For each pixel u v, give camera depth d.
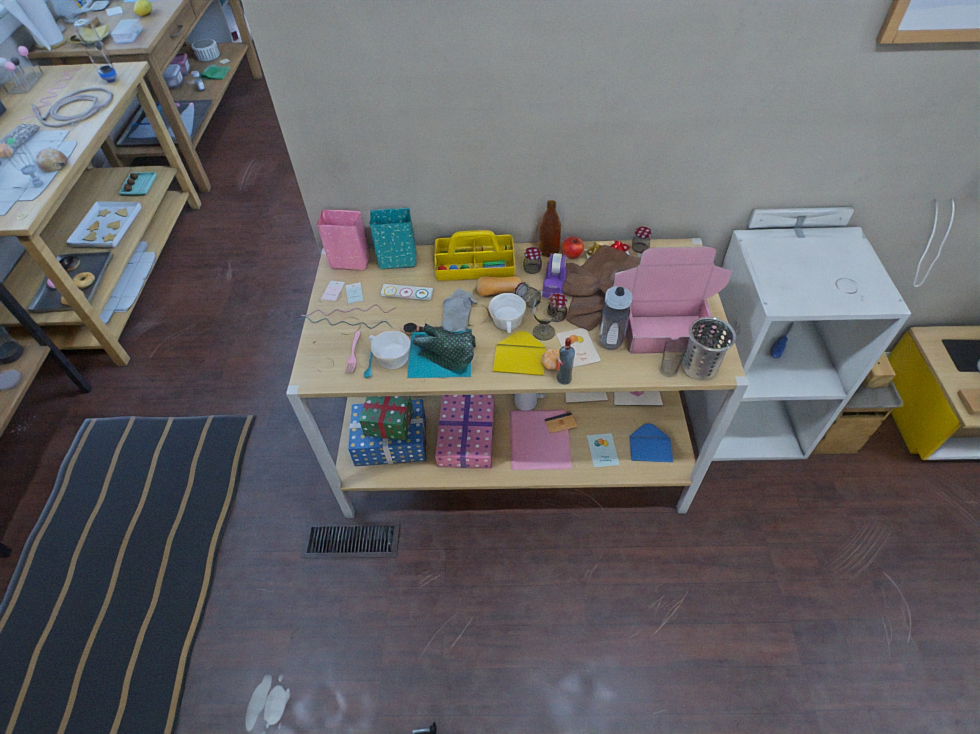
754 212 1.881
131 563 2.129
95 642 1.968
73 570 2.120
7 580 2.110
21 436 2.480
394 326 1.768
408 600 2.023
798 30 1.485
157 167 3.180
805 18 1.463
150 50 2.846
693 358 1.560
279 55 1.534
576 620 1.965
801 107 1.636
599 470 2.046
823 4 1.439
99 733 1.807
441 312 1.795
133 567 2.119
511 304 1.776
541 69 1.561
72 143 2.401
